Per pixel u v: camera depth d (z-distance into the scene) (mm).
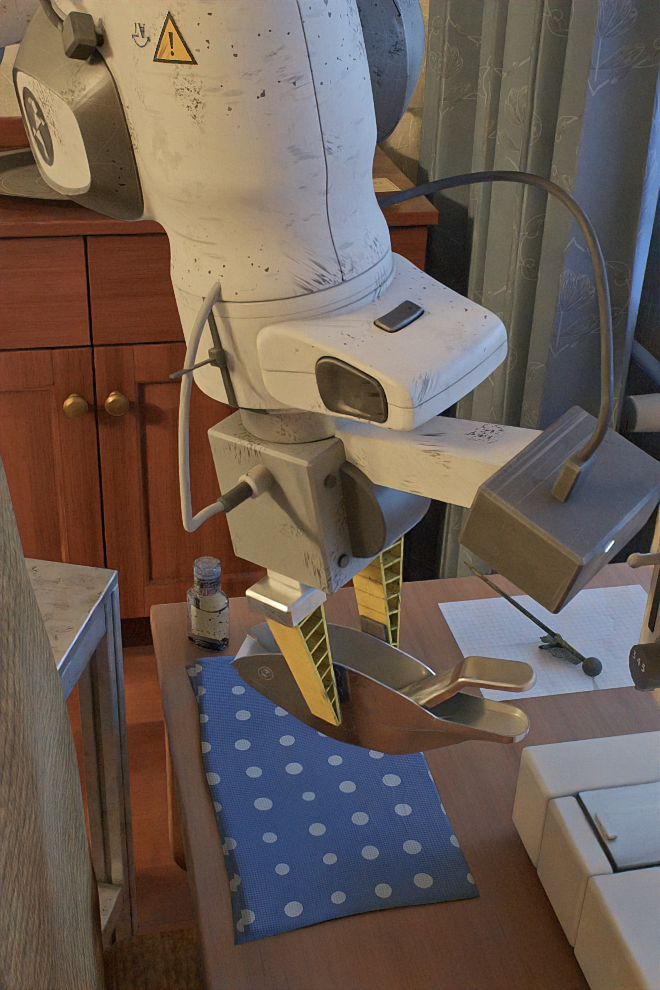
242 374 474
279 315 457
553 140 1510
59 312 1701
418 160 2082
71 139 477
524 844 765
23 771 557
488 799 815
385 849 771
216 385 486
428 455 472
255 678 611
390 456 488
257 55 408
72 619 1245
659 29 1297
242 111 416
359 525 517
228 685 904
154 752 1918
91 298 1701
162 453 1847
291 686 607
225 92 413
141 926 1628
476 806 809
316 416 499
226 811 794
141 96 434
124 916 1537
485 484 434
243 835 777
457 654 950
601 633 981
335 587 527
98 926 816
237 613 985
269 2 403
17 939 504
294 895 736
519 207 1546
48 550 1890
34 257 1656
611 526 432
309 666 567
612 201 1374
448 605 1006
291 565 535
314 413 498
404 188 1828
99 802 1448
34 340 1713
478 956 706
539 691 915
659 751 759
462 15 1766
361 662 620
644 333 1898
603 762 748
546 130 1501
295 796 808
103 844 1485
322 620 560
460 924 725
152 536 1920
